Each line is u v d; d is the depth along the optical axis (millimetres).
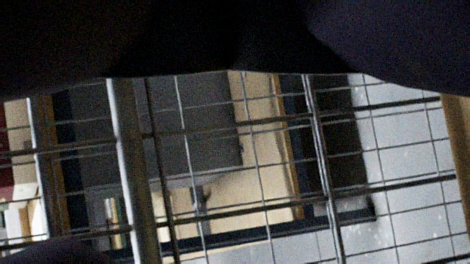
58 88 54
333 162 2587
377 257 2369
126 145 502
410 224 2160
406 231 2186
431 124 2001
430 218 2057
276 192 2435
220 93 2723
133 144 502
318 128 537
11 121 2267
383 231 2315
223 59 56
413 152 2102
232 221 2897
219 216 514
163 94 2675
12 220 3331
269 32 54
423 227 2096
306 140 2774
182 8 54
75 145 500
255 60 55
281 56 54
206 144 2681
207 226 3186
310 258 2868
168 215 503
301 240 2929
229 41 56
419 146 2069
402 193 2183
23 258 95
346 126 2465
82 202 2156
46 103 2145
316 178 2732
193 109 2691
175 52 54
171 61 54
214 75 2729
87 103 2609
